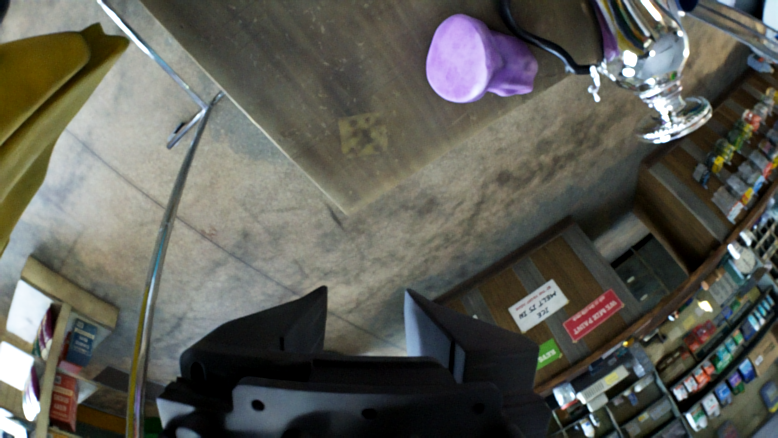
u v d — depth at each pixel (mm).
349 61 321
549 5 324
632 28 212
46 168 375
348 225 1579
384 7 290
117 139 930
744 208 1359
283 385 51
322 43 299
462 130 424
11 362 796
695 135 1820
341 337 2335
